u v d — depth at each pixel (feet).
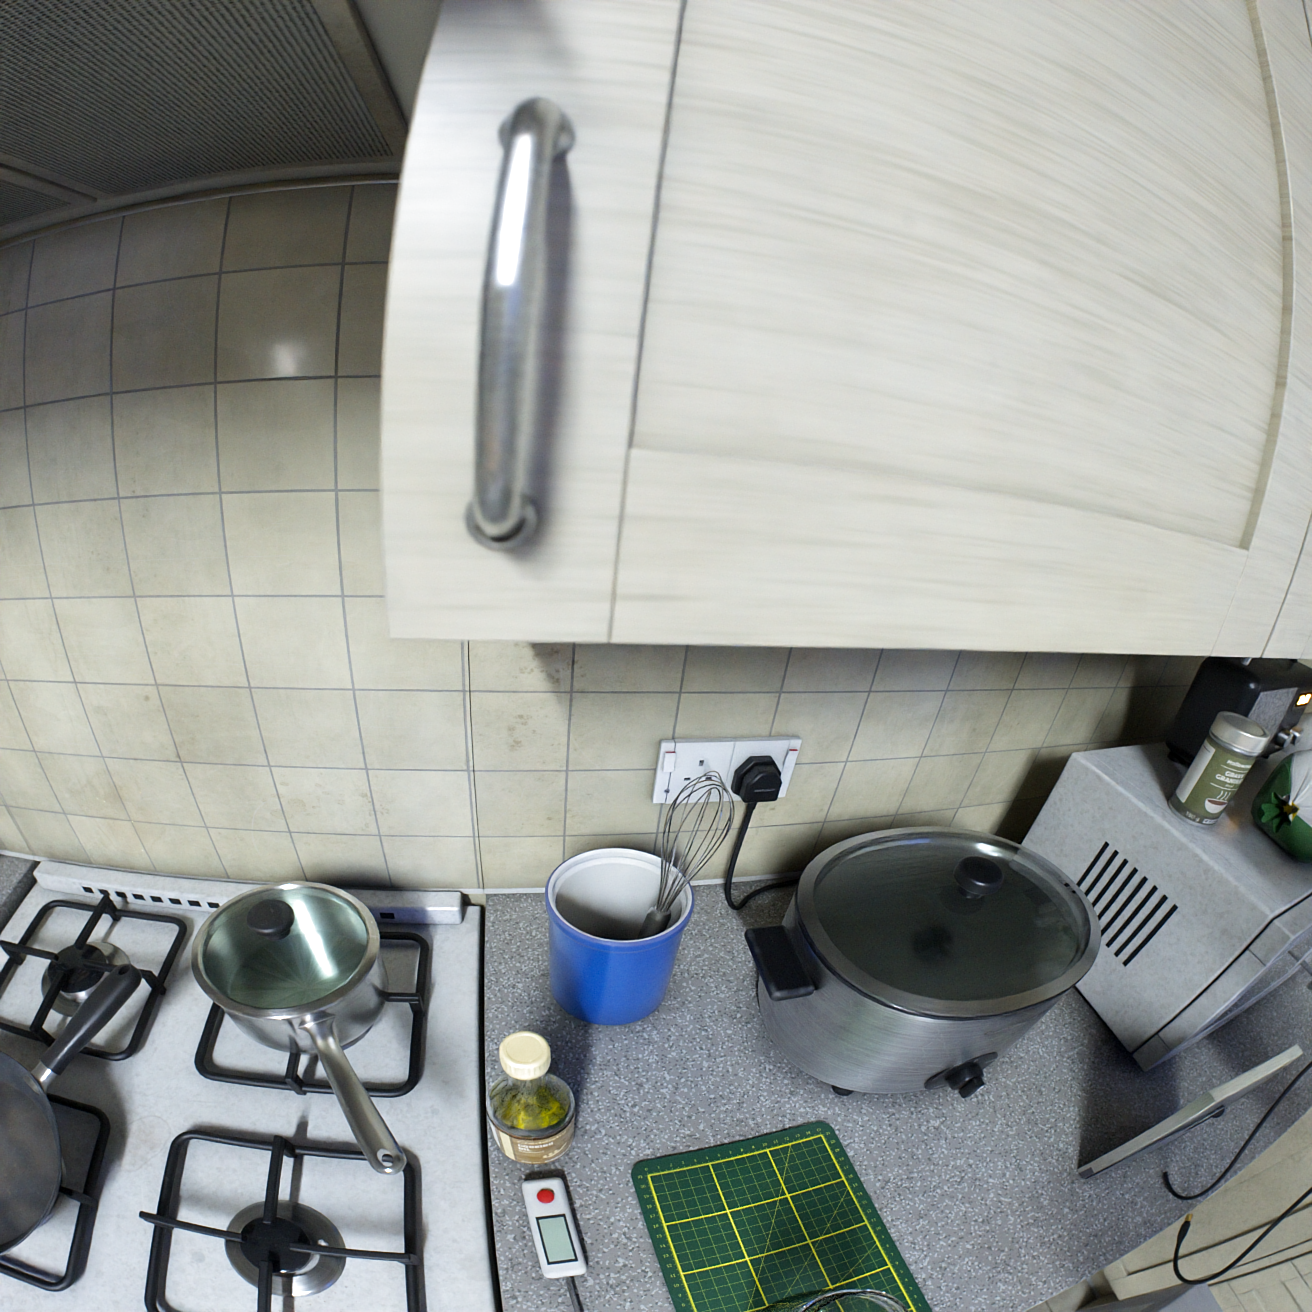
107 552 1.379
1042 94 0.414
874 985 1.253
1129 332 0.587
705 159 0.451
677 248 0.495
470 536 0.575
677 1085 1.470
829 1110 1.384
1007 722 2.230
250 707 1.682
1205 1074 1.253
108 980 1.189
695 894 2.280
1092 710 2.310
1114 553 0.713
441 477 0.544
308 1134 1.184
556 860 2.159
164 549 1.416
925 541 0.657
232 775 1.780
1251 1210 1.046
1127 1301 0.690
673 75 0.398
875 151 0.458
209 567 1.468
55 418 1.169
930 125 0.443
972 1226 0.945
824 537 0.636
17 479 1.210
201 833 1.868
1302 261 0.512
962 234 0.512
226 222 1.050
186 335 1.171
